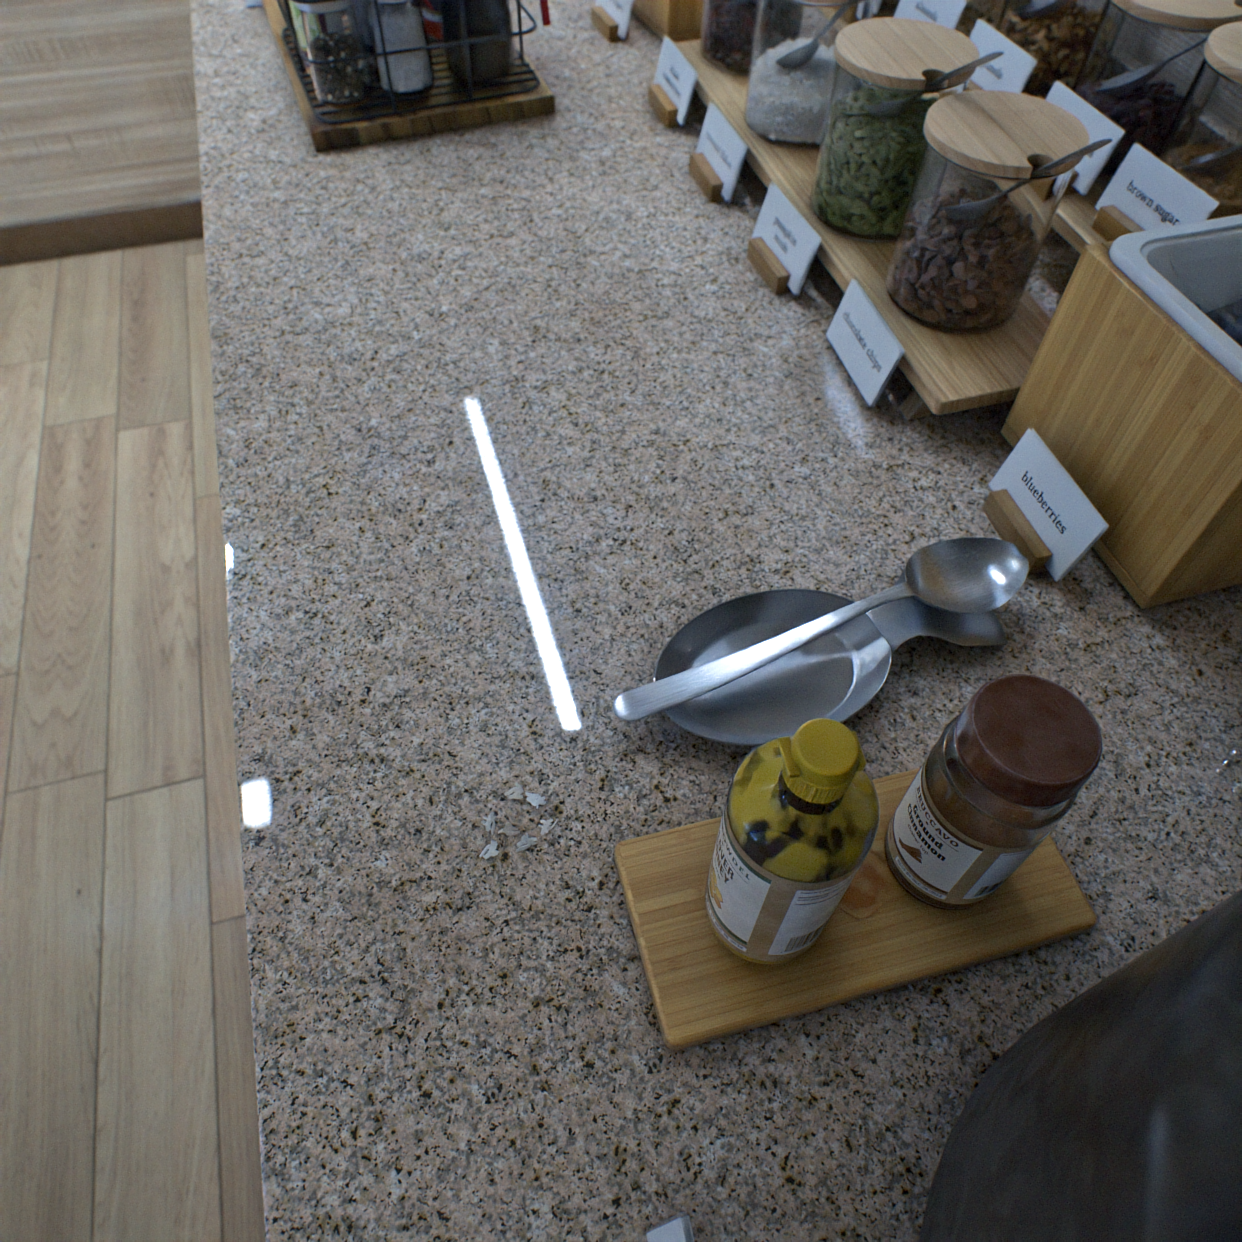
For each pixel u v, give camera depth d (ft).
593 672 1.869
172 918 4.538
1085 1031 1.001
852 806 1.165
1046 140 2.036
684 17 3.554
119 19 6.739
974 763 1.242
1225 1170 0.666
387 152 3.103
